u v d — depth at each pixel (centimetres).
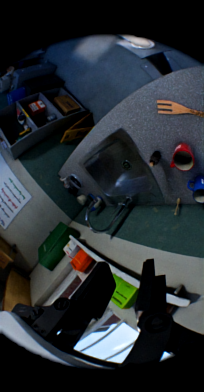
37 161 112.4
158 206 63.3
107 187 95.1
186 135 26.4
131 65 39.2
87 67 53.3
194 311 11.2
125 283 30.8
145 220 62.0
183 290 21.2
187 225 40.3
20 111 64.8
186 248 33.2
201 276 20.2
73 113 105.6
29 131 88.5
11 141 85.5
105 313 33.1
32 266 100.3
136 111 30.7
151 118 29.9
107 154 80.7
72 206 141.8
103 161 89.7
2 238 80.3
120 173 89.0
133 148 45.8
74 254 67.0
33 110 79.8
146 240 50.7
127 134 41.5
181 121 23.6
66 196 137.1
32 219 108.8
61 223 110.3
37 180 113.7
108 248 63.0
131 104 29.1
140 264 42.1
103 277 6.1
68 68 55.2
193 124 21.3
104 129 46.0
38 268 94.2
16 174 96.1
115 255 55.4
